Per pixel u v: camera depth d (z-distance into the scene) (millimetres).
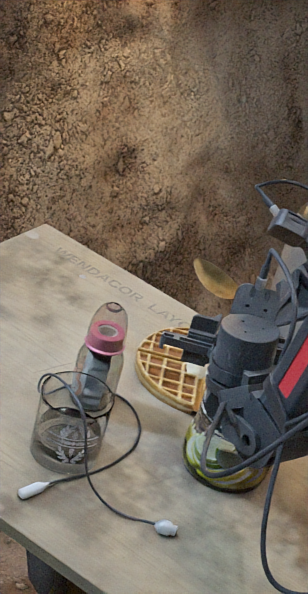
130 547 1215
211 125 2916
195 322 1298
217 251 3001
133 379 1466
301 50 3294
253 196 3156
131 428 1383
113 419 1388
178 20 2728
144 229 2703
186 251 2868
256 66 3130
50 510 1230
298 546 1285
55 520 1219
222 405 1143
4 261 1617
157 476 1323
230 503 1317
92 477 1292
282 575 1240
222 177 3000
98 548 1201
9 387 1386
